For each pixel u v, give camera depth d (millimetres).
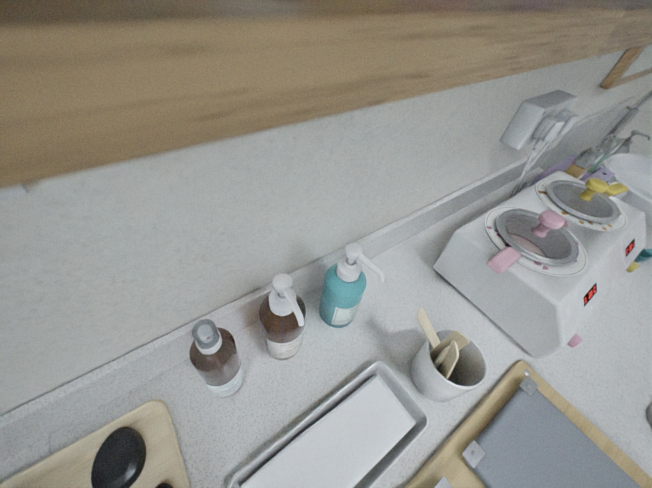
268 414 361
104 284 256
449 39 104
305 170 310
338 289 379
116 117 61
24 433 300
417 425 361
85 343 288
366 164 368
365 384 377
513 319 439
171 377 380
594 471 326
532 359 441
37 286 222
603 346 467
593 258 443
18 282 211
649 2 235
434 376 349
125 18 55
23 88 50
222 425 349
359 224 464
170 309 330
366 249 508
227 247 318
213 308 379
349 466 317
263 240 347
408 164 430
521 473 319
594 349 462
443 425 369
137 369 343
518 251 429
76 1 61
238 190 275
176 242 272
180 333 352
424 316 348
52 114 55
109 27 52
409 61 99
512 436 343
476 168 606
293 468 312
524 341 437
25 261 205
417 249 581
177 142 71
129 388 359
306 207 354
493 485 310
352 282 377
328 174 337
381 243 531
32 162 58
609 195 558
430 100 359
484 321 480
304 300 478
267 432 348
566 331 393
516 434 345
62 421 324
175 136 70
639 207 793
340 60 83
